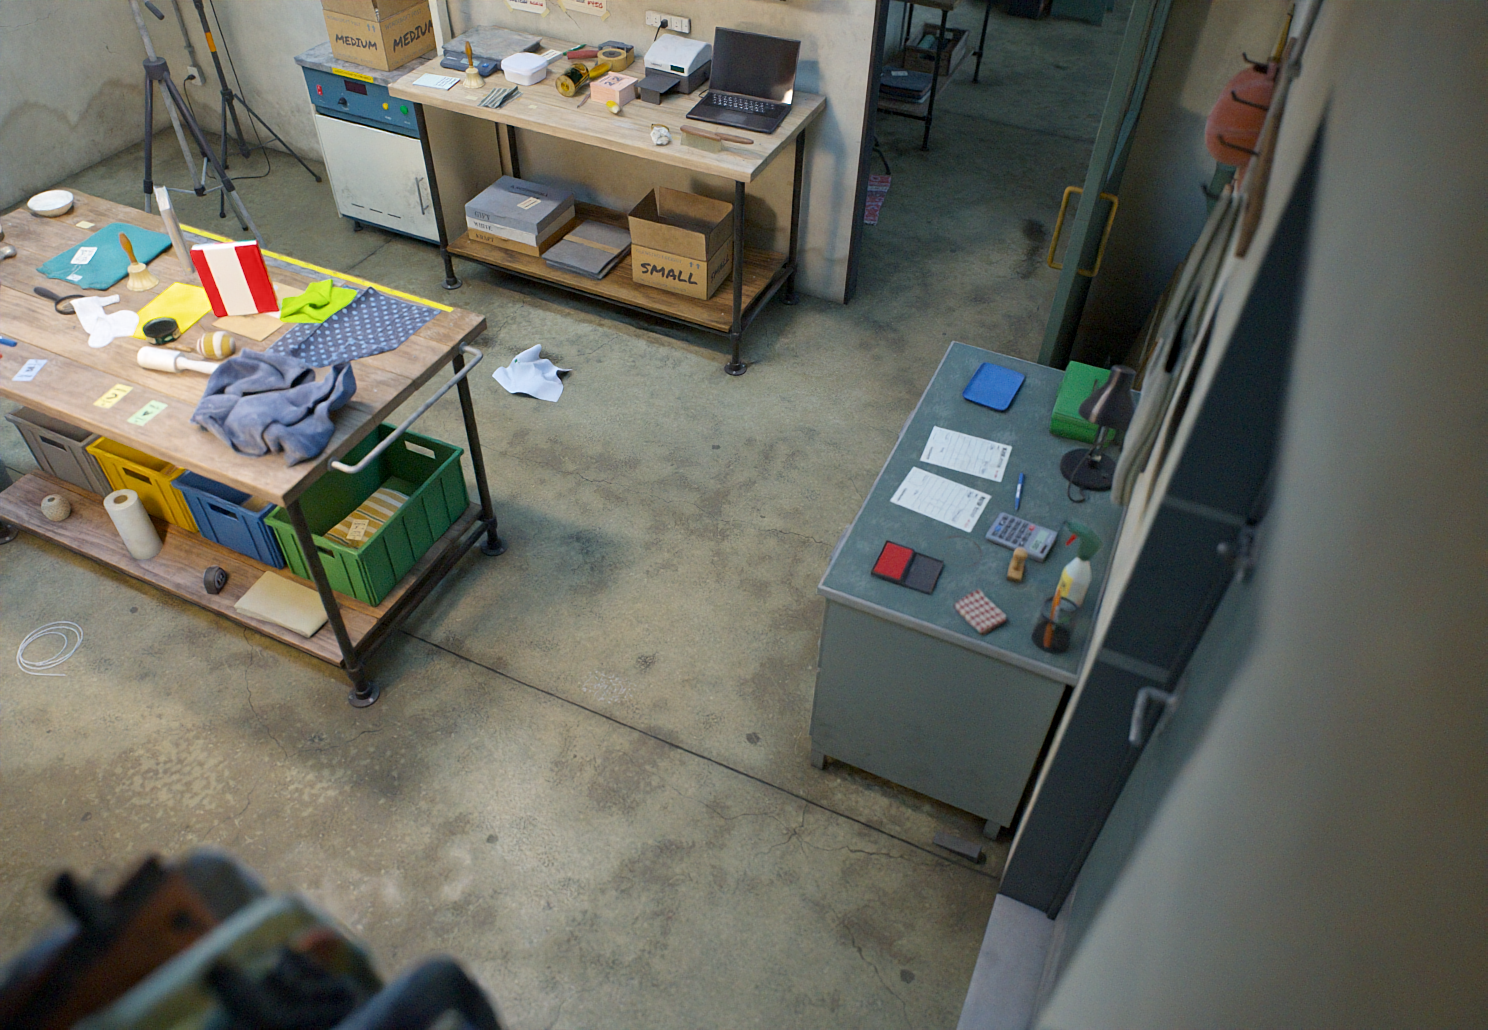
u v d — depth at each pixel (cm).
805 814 282.0
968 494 264.9
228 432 246.9
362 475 332.3
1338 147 103.8
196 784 283.0
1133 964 69.4
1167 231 379.4
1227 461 162.3
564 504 364.0
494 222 438.0
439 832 275.2
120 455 328.7
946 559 248.7
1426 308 52.3
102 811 276.6
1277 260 140.2
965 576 245.0
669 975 250.7
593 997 246.5
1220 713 68.8
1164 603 185.2
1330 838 40.5
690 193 422.0
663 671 314.4
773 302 457.2
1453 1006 27.3
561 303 451.9
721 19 399.2
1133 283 397.0
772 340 437.0
